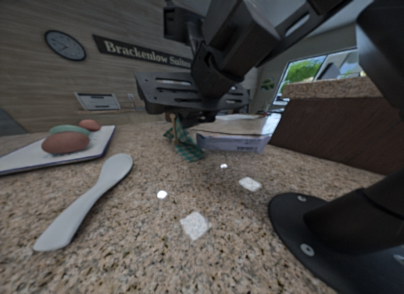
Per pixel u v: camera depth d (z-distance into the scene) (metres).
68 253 0.087
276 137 0.286
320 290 0.070
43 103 1.355
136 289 0.071
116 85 1.650
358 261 0.079
